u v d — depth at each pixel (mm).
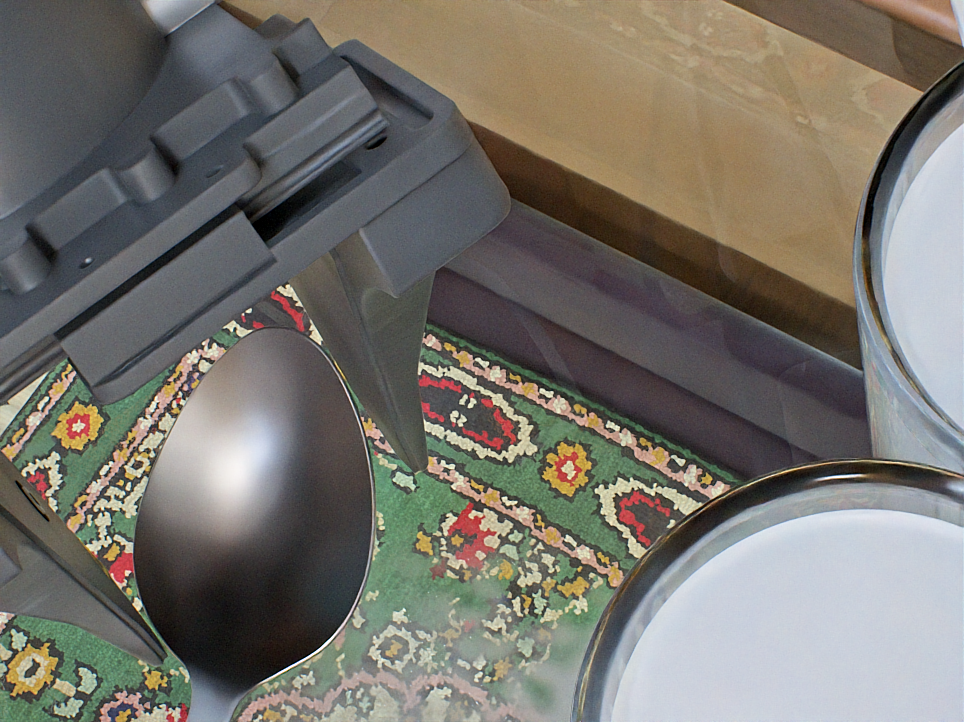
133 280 362
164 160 365
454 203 371
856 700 293
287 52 372
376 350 430
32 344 355
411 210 369
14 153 370
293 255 364
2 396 363
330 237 365
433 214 370
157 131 369
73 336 358
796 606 298
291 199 378
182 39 393
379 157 368
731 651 297
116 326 360
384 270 370
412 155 365
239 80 367
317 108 367
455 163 369
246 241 363
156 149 364
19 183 371
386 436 482
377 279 377
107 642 454
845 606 297
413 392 451
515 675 473
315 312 463
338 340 457
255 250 363
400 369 441
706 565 301
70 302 355
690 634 298
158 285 360
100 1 379
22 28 368
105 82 377
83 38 375
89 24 376
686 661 297
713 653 297
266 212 368
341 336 449
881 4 512
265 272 363
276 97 366
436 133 366
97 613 440
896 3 511
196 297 362
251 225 362
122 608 450
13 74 367
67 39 372
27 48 368
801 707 294
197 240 361
